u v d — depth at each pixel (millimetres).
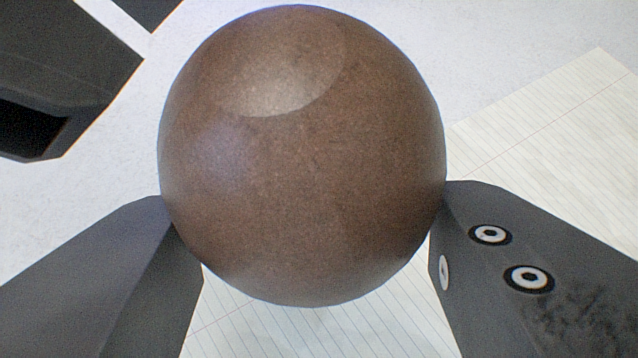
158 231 92
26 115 73
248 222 72
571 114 328
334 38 73
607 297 65
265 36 72
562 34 385
